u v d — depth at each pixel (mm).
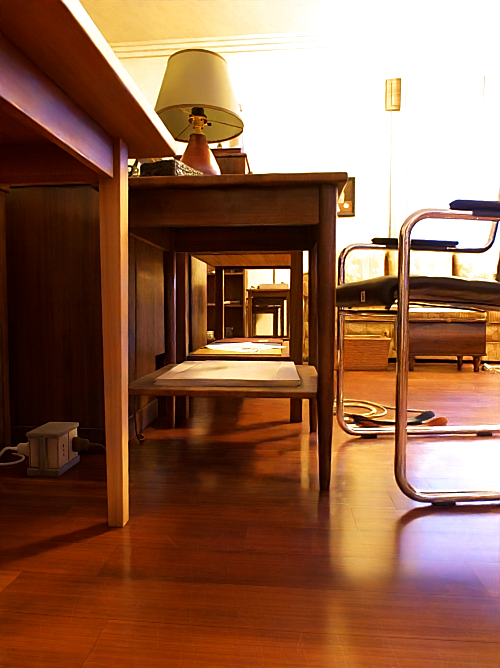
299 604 610
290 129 4744
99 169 736
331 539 783
